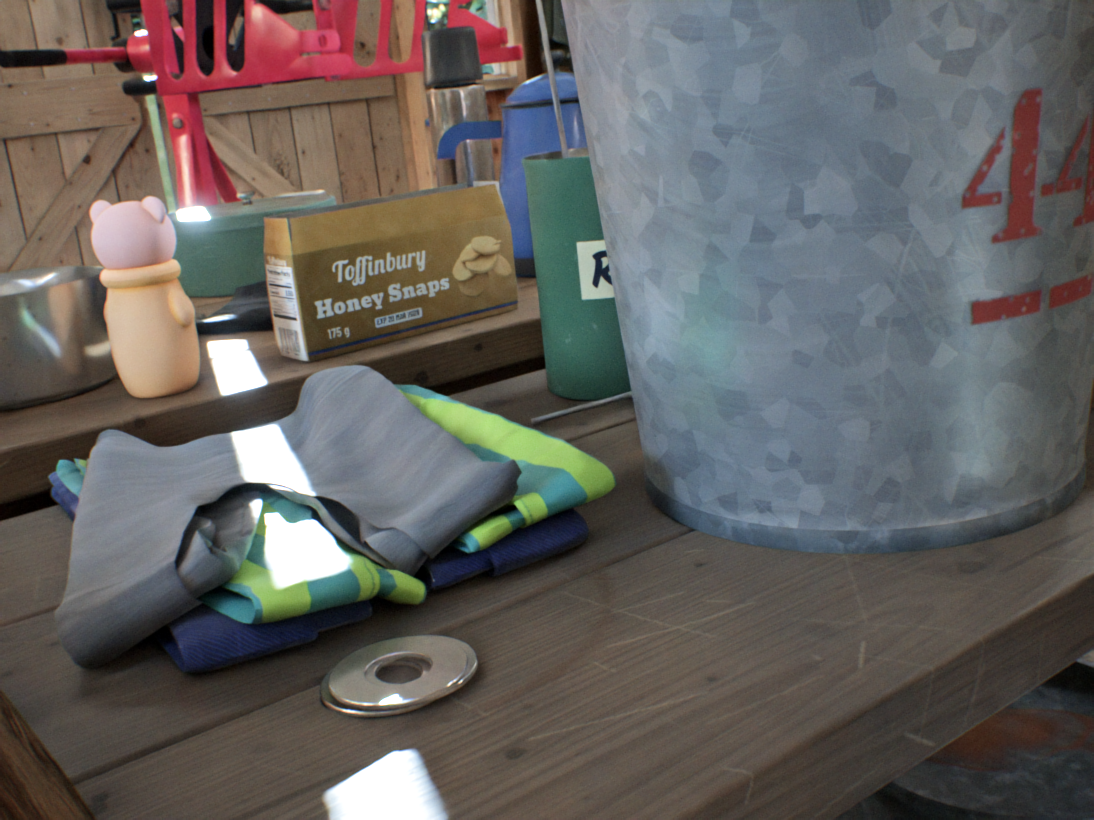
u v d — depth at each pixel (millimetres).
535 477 593
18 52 2507
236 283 1301
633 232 569
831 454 540
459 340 973
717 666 465
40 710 488
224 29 2265
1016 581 509
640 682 459
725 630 493
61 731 469
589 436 772
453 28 1464
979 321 514
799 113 488
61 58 2615
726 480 573
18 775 383
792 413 539
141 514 626
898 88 477
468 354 981
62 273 990
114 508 645
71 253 3288
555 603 535
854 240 501
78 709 485
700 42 497
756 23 482
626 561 572
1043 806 768
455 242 1003
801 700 434
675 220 539
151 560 555
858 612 496
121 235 834
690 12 495
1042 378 539
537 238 844
